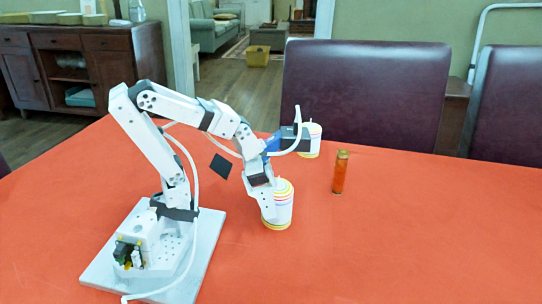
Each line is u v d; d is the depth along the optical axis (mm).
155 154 339
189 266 359
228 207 501
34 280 385
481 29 1794
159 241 389
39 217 489
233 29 5704
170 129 777
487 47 678
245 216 481
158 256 383
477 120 682
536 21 1758
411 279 376
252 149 391
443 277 379
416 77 702
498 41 1842
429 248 418
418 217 473
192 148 685
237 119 364
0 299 364
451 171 584
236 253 415
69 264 405
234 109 2730
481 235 439
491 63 657
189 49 2509
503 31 1815
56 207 510
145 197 514
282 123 822
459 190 532
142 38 2109
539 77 627
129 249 337
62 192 546
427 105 705
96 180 578
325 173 585
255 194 416
